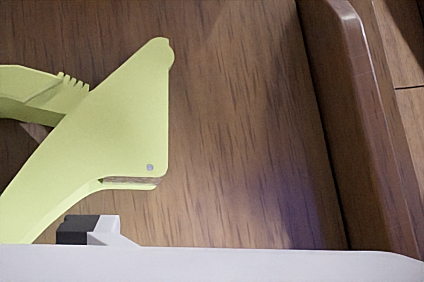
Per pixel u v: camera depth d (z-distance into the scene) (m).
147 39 0.321
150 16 0.325
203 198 0.302
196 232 0.296
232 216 0.301
